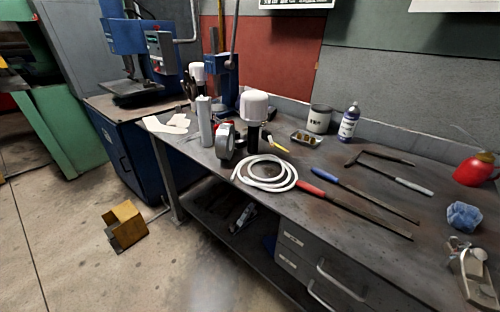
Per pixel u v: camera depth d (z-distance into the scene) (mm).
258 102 674
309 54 1077
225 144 704
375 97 966
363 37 897
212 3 1338
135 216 1285
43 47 2352
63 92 1647
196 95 1145
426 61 800
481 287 394
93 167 2038
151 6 1767
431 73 805
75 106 1742
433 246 506
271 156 801
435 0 670
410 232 539
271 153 848
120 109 1332
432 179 735
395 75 881
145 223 1477
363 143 948
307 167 772
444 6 663
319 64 1067
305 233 612
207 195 1480
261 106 687
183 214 1580
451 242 493
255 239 1220
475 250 430
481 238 531
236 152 845
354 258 473
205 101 763
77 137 1837
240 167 745
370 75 941
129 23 1233
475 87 745
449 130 844
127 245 1322
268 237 1215
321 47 1025
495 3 598
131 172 1430
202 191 1551
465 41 714
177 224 1500
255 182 689
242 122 1104
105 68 1638
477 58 719
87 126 1865
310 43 1050
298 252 680
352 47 947
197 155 816
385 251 491
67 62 1453
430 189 688
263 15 1149
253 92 705
